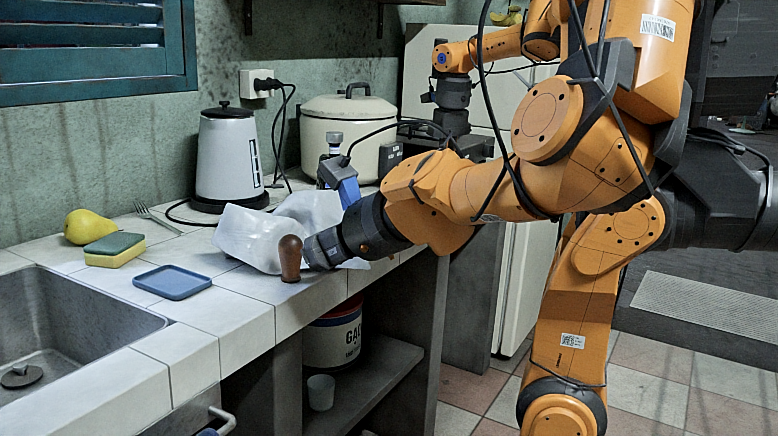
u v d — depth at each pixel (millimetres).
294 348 1011
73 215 1035
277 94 1605
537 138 476
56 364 975
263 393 997
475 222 625
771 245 761
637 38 458
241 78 1458
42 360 984
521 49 1203
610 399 2026
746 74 669
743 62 667
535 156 476
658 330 2534
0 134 991
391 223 732
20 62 996
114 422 648
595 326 865
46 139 1064
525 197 521
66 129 1095
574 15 423
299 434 1081
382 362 1536
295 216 1073
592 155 472
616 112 451
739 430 1884
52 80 1052
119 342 896
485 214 592
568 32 736
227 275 967
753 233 752
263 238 972
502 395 2022
